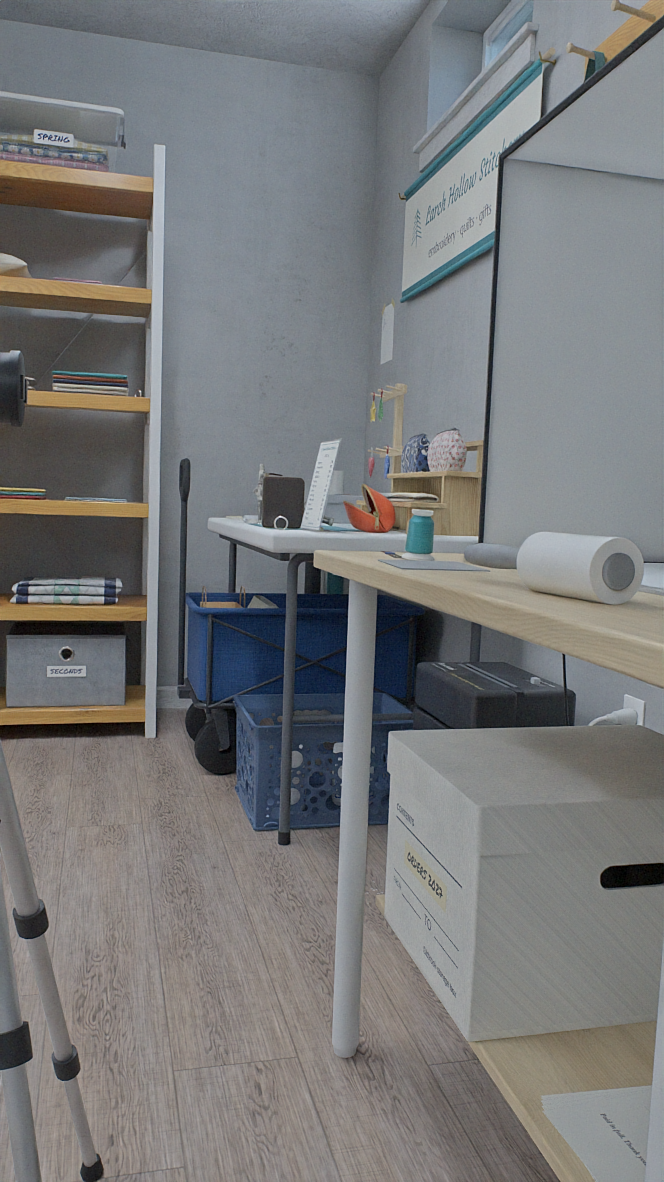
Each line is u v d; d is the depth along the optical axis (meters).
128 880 1.968
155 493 3.037
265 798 2.283
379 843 2.235
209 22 3.147
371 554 1.286
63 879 1.961
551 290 1.176
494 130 2.413
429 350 2.942
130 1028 1.424
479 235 2.503
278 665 2.709
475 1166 1.154
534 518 1.206
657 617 0.640
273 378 3.537
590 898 1.022
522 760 1.155
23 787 2.558
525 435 1.190
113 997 1.510
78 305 3.175
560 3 2.116
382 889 1.970
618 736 1.296
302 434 3.588
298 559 2.131
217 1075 1.316
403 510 2.540
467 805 0.999
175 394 3.456
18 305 3.213
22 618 2.984
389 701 2.639
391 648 2.787
